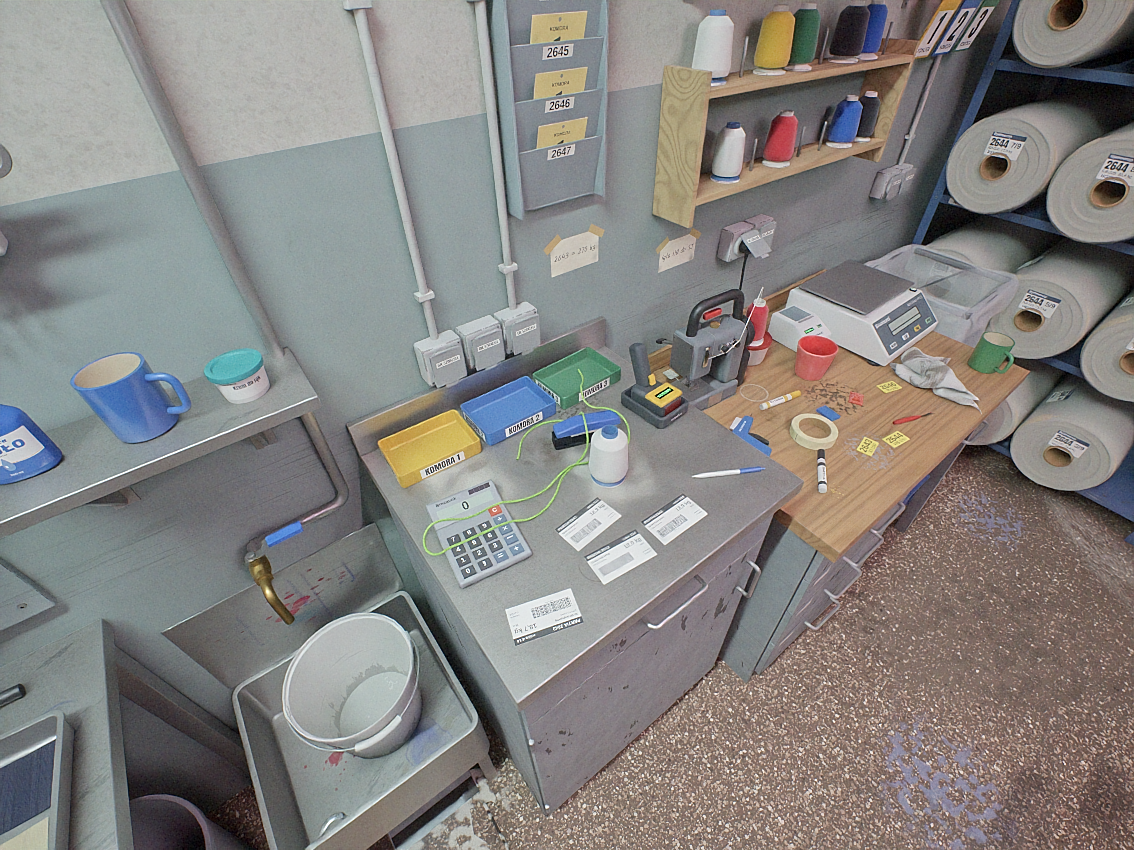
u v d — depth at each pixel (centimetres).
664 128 105.3
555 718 88.4
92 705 77.4
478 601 78.7
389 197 81.5
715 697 155.9
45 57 52.2
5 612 77.1
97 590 86.0
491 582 81.1
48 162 56.5
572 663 71.9
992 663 160.5
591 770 128.2
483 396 111.1
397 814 109.3
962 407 135.1
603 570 82.1
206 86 61.4
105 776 70.2
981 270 177.2
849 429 129.8
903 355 148.1
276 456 93.5
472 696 157.9
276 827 99.2
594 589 79.7
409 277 90.9
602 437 89.6
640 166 109.1
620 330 134.0
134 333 70.3
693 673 140.1
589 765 123.8
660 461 99.8
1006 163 180.4
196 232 68.6
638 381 109.1
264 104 65.7
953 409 134.6
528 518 89.2
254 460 91.3
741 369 137.2
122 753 74.9
